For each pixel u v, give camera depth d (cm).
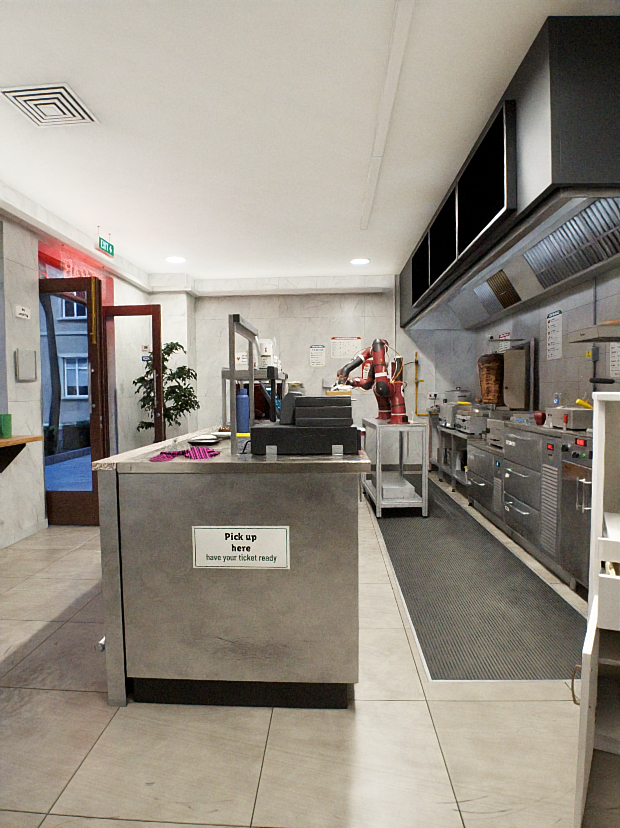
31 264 398.9
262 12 202.3
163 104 268.8
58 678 193.3
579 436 255.6
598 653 146.7
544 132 211.7
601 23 202.0
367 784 139.2
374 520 433.5
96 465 172.1
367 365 687.5
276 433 187.1
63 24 205.2
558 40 203.4
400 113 281.2
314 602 170.8
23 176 353.5
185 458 179.7
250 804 132.5
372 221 466.0
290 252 568.6
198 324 702.2
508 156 245.3
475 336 682.6
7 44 215.6
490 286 517.3
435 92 260.5
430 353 687.0
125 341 586.3
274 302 694.9
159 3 195.7
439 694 181.7
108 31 210.7
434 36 217.3
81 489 586.1
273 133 302.8
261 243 532.3
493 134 262.5
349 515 168.6
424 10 201.5
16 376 379.7
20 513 382.7
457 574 302.6
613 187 210.1
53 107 263.7
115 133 298.2
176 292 658.4
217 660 173.8
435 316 682.3
